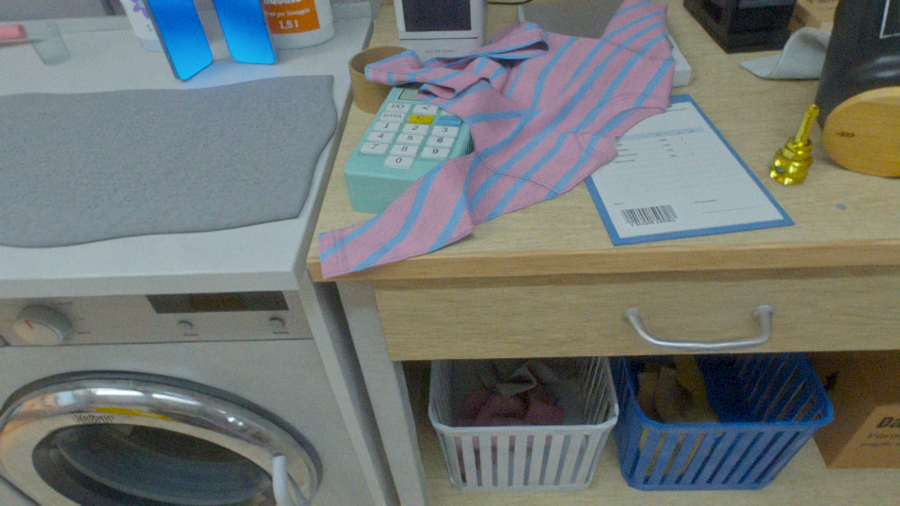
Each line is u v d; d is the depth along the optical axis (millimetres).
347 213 565
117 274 522
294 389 752
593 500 1045
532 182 580
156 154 657
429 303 573
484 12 803
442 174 517
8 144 692
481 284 553
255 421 771
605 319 586
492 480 1079
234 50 813
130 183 618
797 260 509
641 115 653
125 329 666
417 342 616
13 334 676
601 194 557
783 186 556
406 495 912
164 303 633
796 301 563
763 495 1034
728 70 728
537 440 913
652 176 573
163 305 635
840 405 1015
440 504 1056
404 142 558
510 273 525
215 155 648
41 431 743
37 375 740
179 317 650
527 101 690
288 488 844
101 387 718
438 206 519
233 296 623
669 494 1045
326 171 633
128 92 770
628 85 681
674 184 561
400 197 535
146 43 865
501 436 905
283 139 663
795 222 518
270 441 783
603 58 707
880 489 1029
